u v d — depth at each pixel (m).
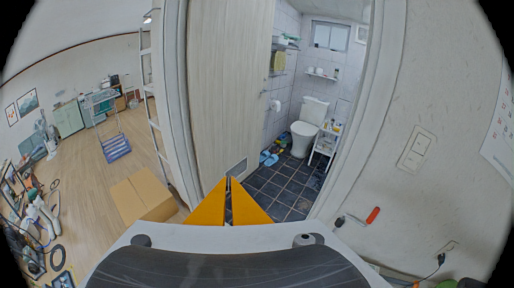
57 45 0.923
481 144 0.111
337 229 0.506
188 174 1.126
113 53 2.752
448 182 0.211
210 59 0.850
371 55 0.248
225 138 1.282
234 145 1.425
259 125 1.663
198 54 0.766
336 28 1.715
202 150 1.112
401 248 0.359
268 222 0.072
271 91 1.941
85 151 1.871
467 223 0.156
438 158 0.223
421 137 0.238
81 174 1.433
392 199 0.343
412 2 0.121
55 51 1.080
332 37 1.821
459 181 0.183
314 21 1.823
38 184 0.789
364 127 0.322
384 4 0.165
